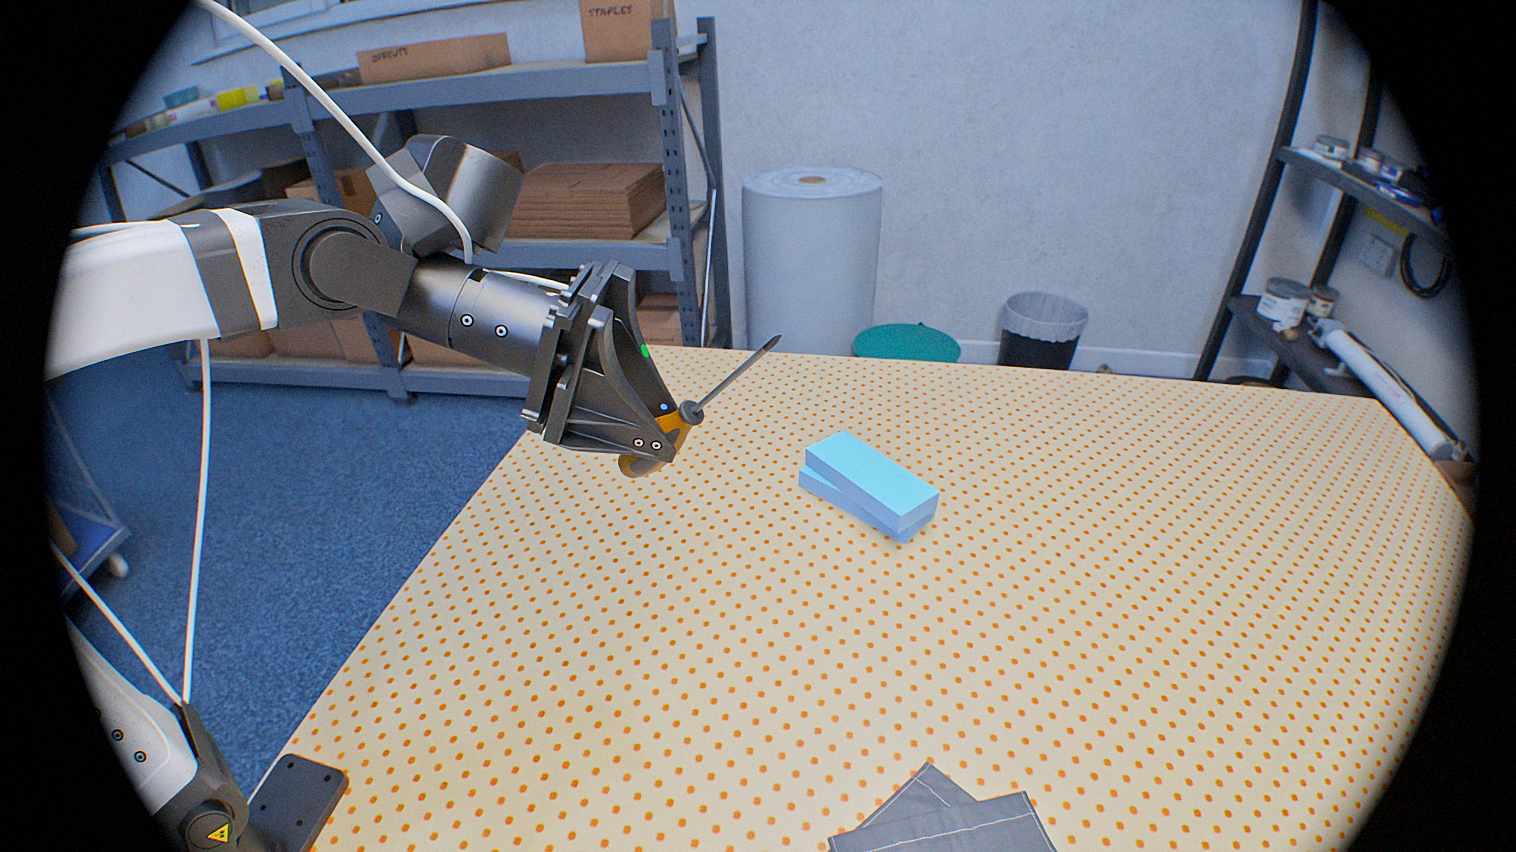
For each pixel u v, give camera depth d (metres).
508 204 0.379
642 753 0.485
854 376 0.960
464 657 0.560
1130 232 2.050
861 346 1.848
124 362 2.740
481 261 1.877
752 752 0.484
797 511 0.713
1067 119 1.880
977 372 0.961
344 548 1.667
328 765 0.468
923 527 0.686
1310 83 1.659
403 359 2.296
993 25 1.761
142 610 1.458
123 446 2.113
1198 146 1.850
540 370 0.371
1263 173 1.853
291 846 0.402
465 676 0.543
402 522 1.753
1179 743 0.468
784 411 0.885
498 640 0.576
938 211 2.118
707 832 0.434
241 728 1.206
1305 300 1.699
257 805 0.425
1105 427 0.833
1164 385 0.919
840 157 2.062
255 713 1.239
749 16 1.848
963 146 1.982
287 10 2.045
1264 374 2.224
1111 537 0.664
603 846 0.426
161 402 2.380
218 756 0.351
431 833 0.429
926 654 0.554
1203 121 1.804
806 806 0.448
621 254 1.800
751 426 0.856
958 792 0.449
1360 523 0.657
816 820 0.439
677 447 0.435
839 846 0.420
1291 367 1.624
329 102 0.263
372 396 2.344
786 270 1.826
